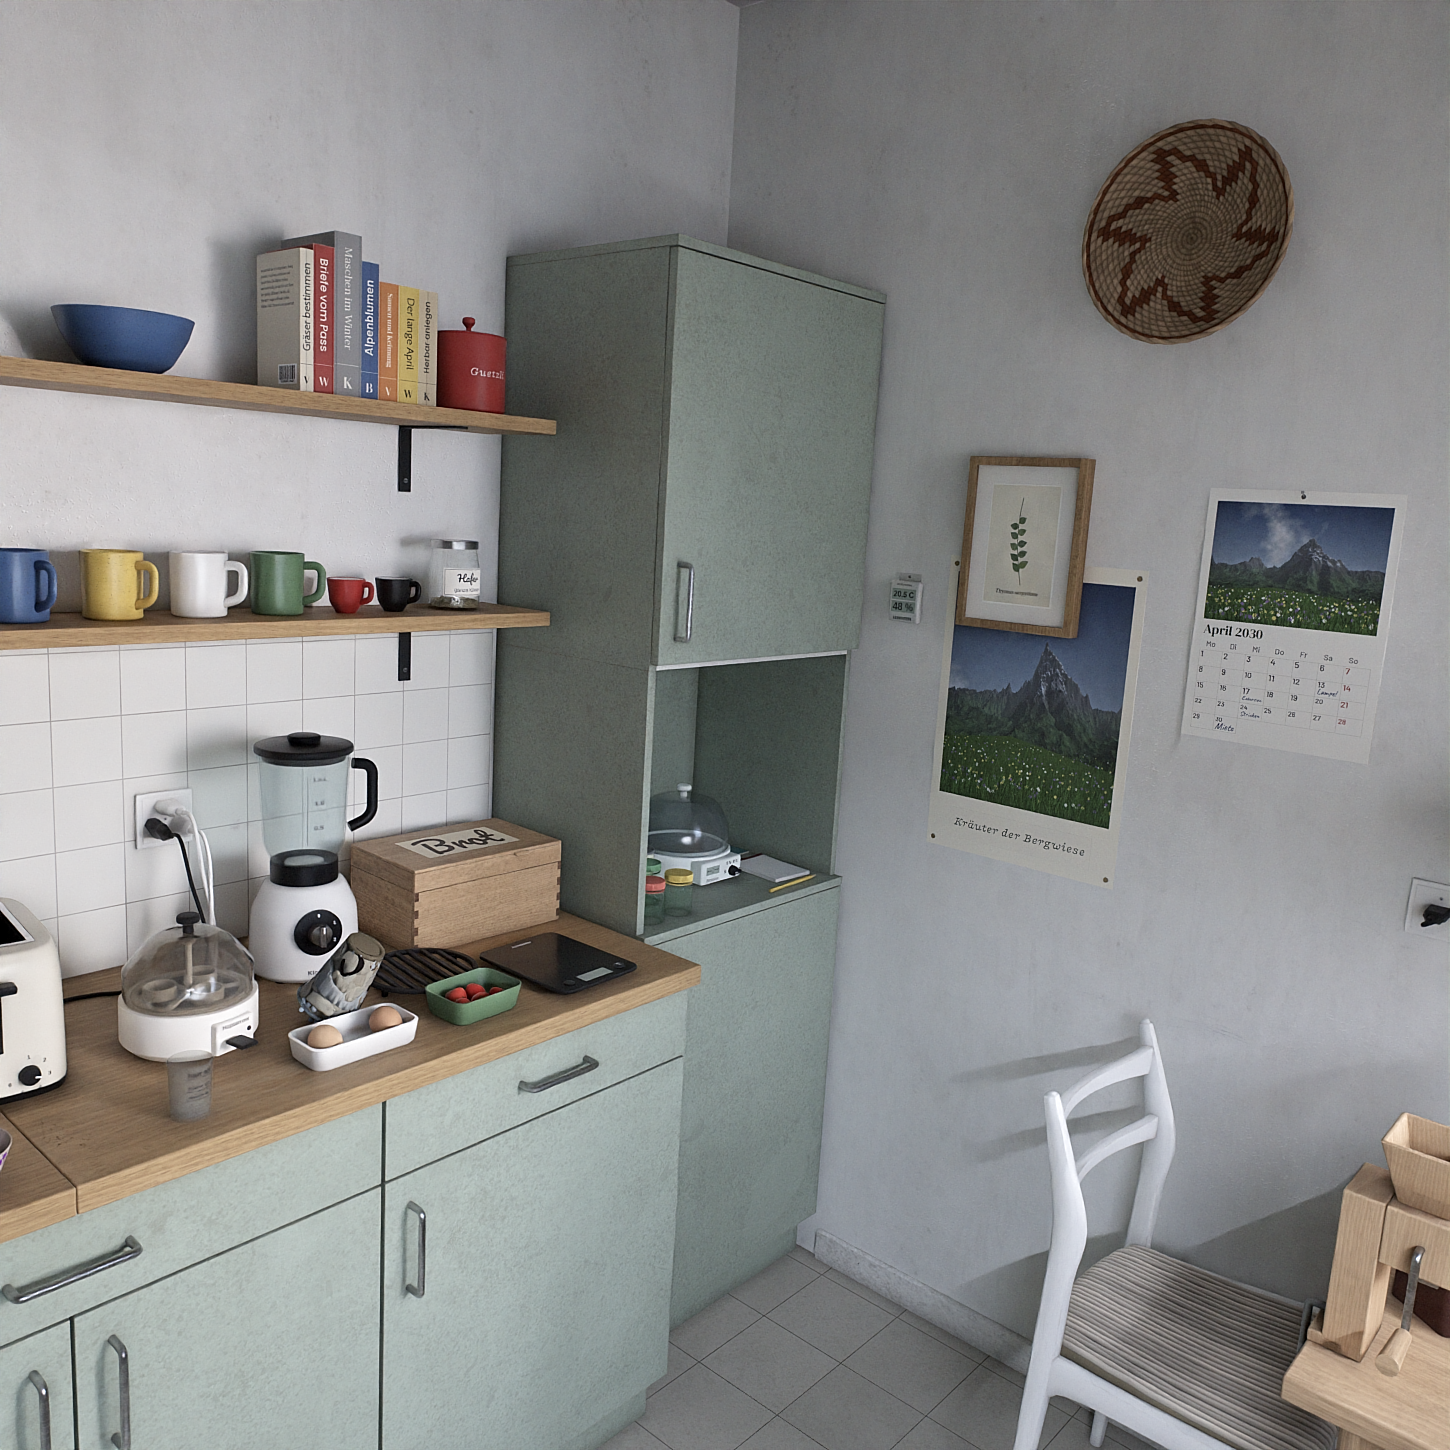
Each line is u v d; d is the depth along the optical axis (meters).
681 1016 2.094
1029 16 2.190
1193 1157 2.175
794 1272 2.716
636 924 2.191
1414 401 1.842
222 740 1.993
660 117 2.498
